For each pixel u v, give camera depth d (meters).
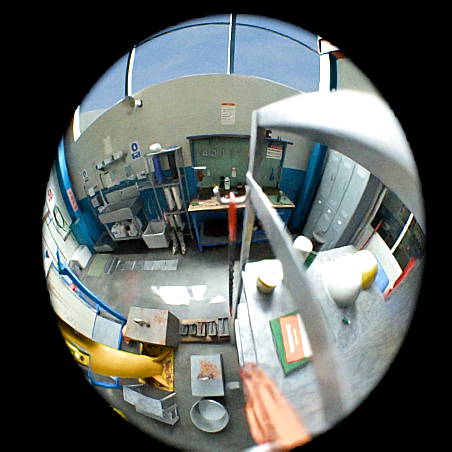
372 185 0.892
